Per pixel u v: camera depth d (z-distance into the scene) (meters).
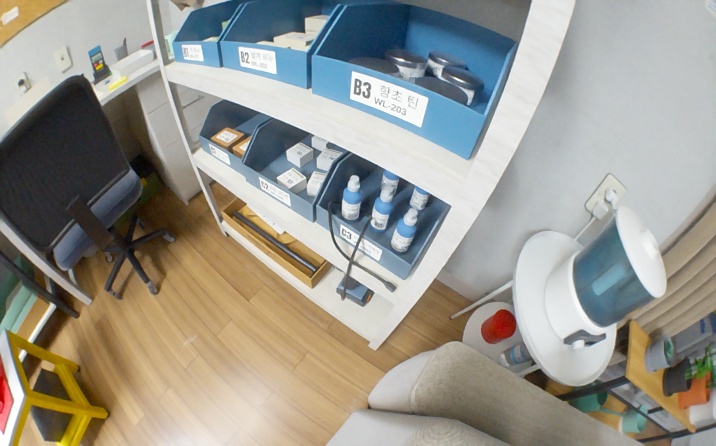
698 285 0.175
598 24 0.199
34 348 0.410
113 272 0.852
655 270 0.199
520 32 0.341
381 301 0.897
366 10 0.315
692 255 0.190
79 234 0.558
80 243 0.553
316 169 0.718
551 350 0.382
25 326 0.484
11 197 0.255
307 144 0.781
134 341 0.806
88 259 0.982
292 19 0.472
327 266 0.921
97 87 0.640
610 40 0.202
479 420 0.288
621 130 0.300
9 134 0.189
